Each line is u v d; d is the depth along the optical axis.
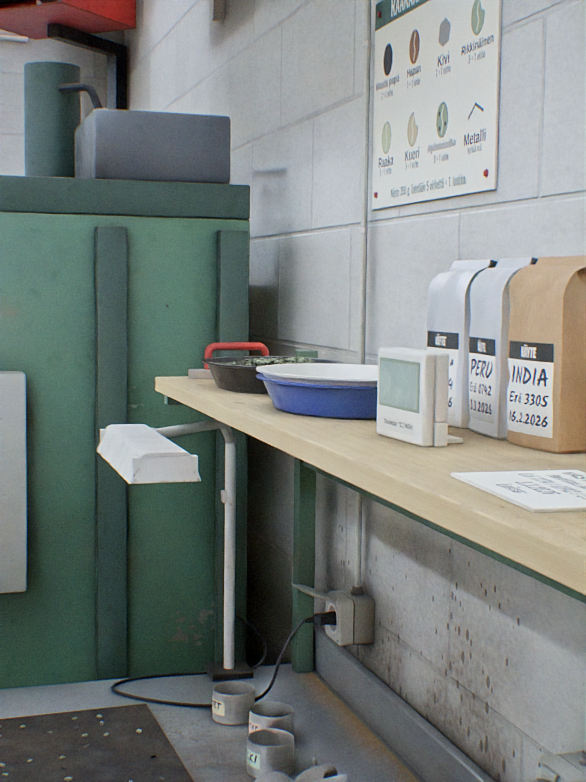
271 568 2.304
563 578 0.648
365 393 1.246
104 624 1.996
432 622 1.560
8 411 1.873
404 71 1.616
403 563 1.654
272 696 1.838
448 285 1.213
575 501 0.774
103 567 1.987
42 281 1.940
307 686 1.886
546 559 0.666
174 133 2.005
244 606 2.071
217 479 2.043
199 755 1.602
